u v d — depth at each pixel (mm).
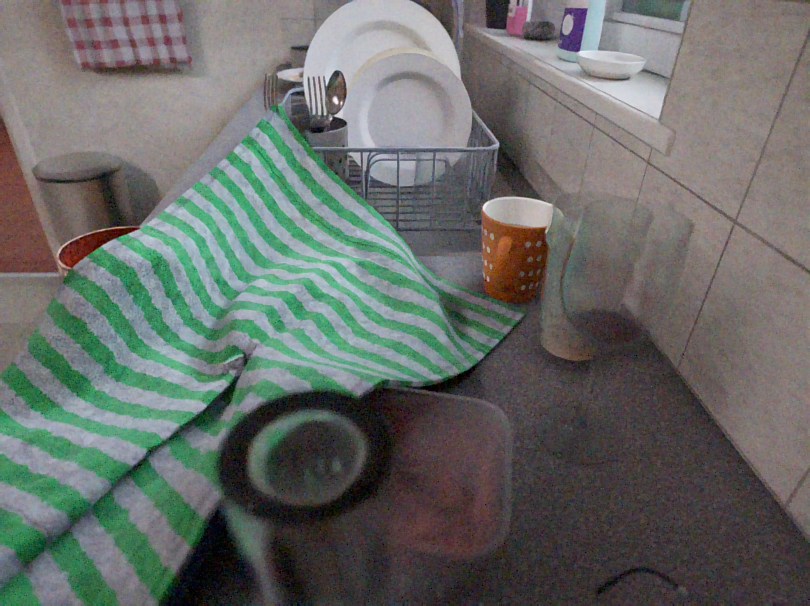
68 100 2040
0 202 3130
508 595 318
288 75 1614
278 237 631
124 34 1865
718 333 441
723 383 436
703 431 437
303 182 653
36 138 2108
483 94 1293
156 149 2161
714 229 445
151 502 344
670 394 475
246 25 1943
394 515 362
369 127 822
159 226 524
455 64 885
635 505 374
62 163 1933
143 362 473
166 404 426
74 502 330
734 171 420
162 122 2106
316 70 878
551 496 379
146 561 291
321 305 520
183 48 1901
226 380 443
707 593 322
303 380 366
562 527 358
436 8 1949
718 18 436
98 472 349
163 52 1901
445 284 622
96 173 1931
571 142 749
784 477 373
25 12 1877
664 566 336
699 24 461
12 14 1877
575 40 848
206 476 298
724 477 397
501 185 920
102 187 1966
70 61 1969
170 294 509
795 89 359
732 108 421
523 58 947
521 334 548
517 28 1191
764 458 392
